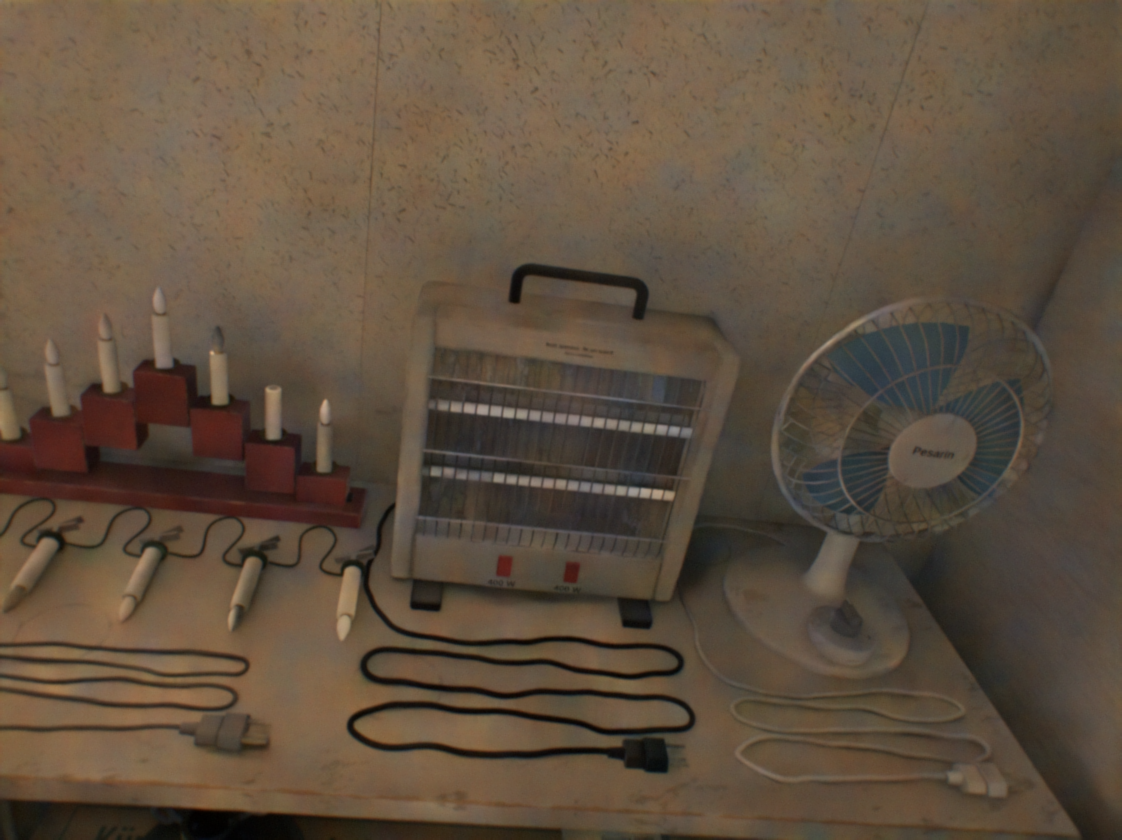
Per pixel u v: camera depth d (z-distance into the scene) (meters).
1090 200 0.891
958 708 0.807
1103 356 0.840
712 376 0.735
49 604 0.743
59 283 0.879
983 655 0.970
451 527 0.823
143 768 0.613
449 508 0.830
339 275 0.891
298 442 0.887
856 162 0.859
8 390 0.837
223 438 0.863
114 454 0.968
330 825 1.019
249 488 0.895
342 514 0.904
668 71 0.806
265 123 0.810
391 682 0.721
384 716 0.692
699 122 0.831
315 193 0.847
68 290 0.883
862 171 0.864
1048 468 0.900
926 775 0.712
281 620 0.772
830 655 0.819
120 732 0.637
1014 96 0.834
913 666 0.856
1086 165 0.872
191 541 0.852
